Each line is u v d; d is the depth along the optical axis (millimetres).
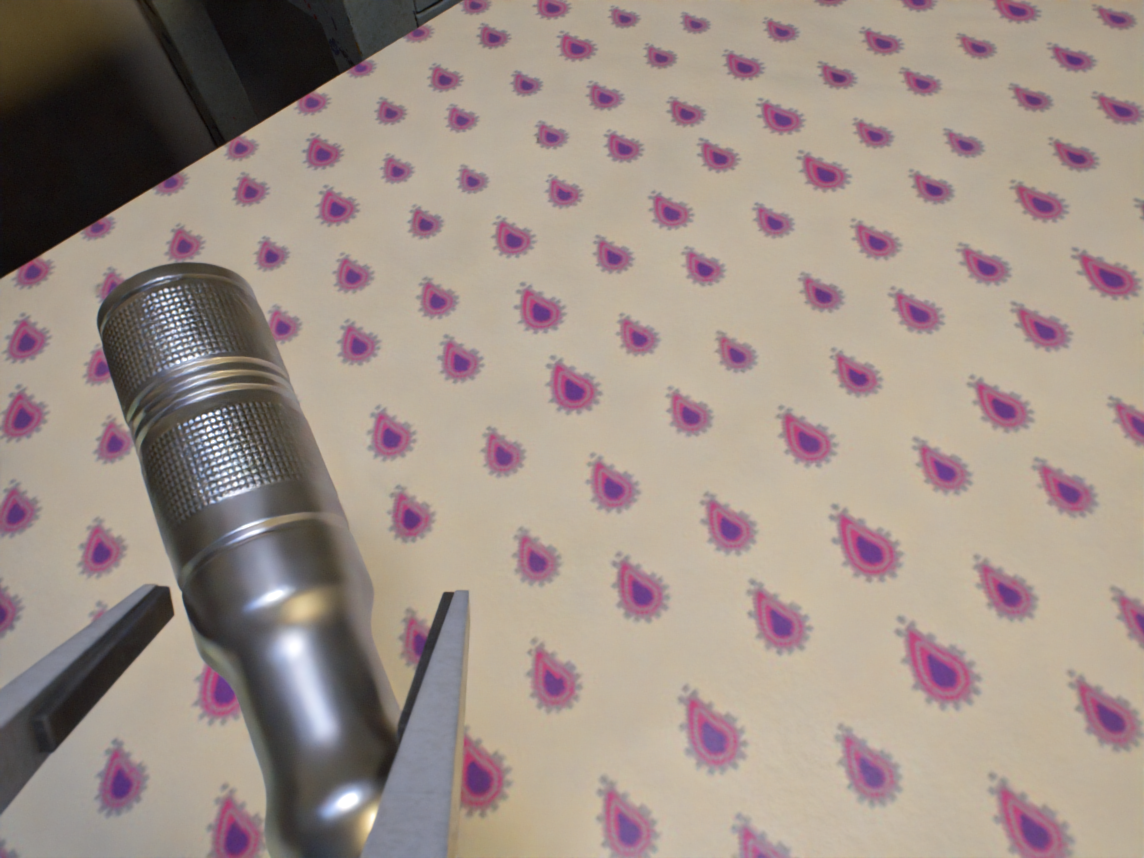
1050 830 217
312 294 347
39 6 997
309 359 328
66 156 1112
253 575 119
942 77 386
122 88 1111
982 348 301
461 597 131
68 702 109
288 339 335
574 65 417
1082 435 279
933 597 253
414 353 325
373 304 341
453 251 353
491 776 237
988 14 408
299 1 708
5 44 996
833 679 243
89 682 114
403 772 93
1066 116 363
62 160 1112
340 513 134
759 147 371
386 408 312
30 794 246
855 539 266
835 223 342
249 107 1147
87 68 1069
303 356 329
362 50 640
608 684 248
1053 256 322
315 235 367
